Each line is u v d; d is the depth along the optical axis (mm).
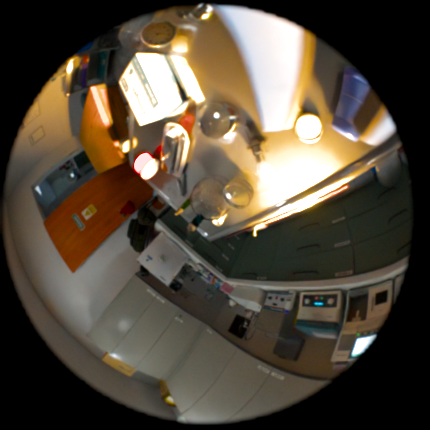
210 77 193
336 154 165
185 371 841
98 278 1265
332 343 425
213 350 939
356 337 162
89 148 861
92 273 1247
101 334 786
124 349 825
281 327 592
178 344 1108
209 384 580
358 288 359
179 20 83
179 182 460
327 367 268
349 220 626
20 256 570
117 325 924
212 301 1851
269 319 708
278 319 656
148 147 452
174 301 1613
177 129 322
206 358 889
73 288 1030
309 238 889
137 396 451
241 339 1147
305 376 313
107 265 1385
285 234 1188
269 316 728
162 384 778
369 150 110
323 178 209
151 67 168
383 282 218
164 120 329
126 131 621
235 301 1275
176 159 380
